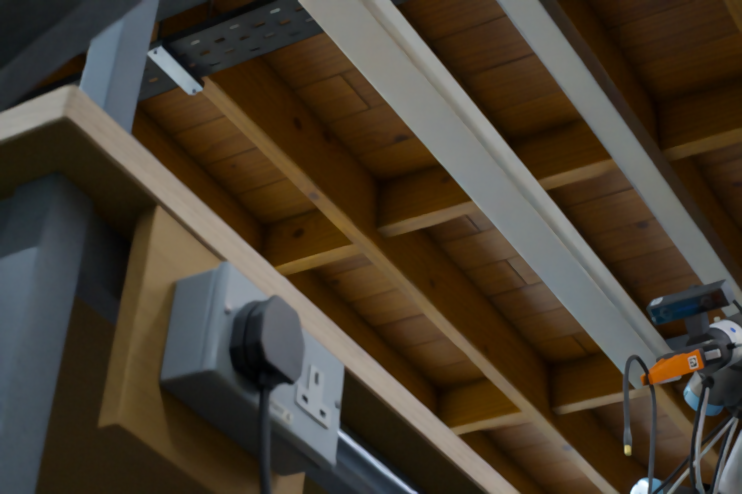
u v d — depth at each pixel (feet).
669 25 11.312
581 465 15.606
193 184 12.902
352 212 12.539
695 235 10.900
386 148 12.731
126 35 3.568
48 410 3.134
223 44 10.474
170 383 3.256
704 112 11.712
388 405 4.109
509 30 11.490
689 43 11.450
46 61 2.430
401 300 14.548
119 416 3.132
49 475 4.603
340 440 3.772
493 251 13.804
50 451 4.472
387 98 7.207
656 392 14.334
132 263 3.371
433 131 7.344
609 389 14.774
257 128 11.610
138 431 3.171
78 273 3.334
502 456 16.750
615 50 11.440
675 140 11.719
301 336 3.362
